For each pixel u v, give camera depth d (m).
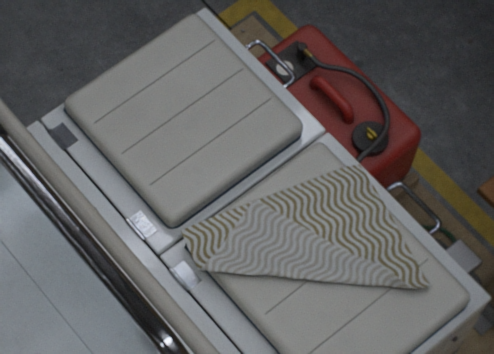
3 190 1.526
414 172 2.494
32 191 1.257
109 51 2.915
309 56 2.378
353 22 2.944
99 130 2.103
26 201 1.519
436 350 2.038
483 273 2.471
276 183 2.055
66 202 1.626
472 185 2.751
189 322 1.548
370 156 2.329
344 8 2.962
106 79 2.147
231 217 2.027
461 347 2.403
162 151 2.083
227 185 2.072
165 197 2.045
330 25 2.941
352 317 1.950
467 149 2.791
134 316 1.199
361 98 2.385
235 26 2.943
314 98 2.387
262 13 2.958
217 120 2.109
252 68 2.207
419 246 2.003
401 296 1.964
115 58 2.906
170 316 1.550
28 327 1.447
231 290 1.979
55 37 2.934
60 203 1.250
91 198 2.096
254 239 2.008
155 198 2.047
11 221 1.507
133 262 1.583
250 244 2.004
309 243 2.003
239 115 2.113
